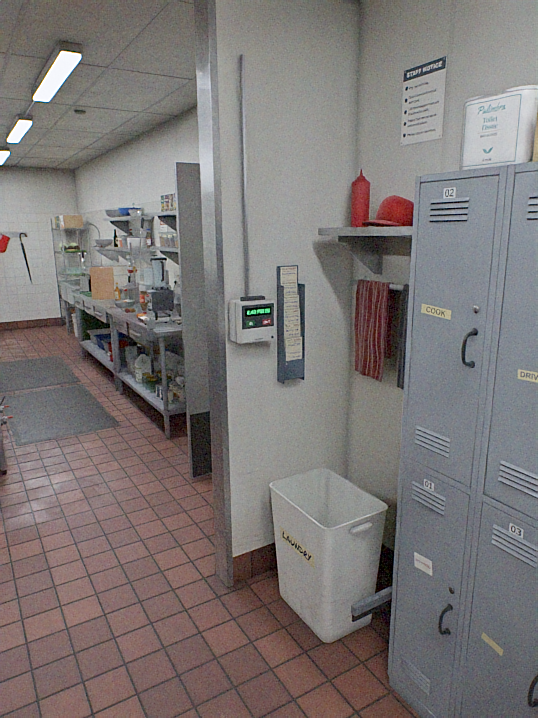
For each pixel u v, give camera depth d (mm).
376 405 2463
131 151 6307
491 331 1351
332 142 2279
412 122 2047
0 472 3695
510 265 1280
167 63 3421
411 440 1656
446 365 1494
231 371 2253
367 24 2186
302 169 2229
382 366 2257
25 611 2334
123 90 4063
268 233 2208
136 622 2264
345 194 2371
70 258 9375
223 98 1988
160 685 1947
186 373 3350
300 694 1904
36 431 4426
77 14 2627
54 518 3095
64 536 2910
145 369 4979
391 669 1901
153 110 4753
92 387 5698
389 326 2227
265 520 2520
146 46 3098
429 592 1677
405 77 2046
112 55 3255
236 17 1950
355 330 2381
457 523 1537
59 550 2782
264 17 2005
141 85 3928
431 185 1454
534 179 1198
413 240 1538
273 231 2218
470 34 1783
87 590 2469
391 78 2114
